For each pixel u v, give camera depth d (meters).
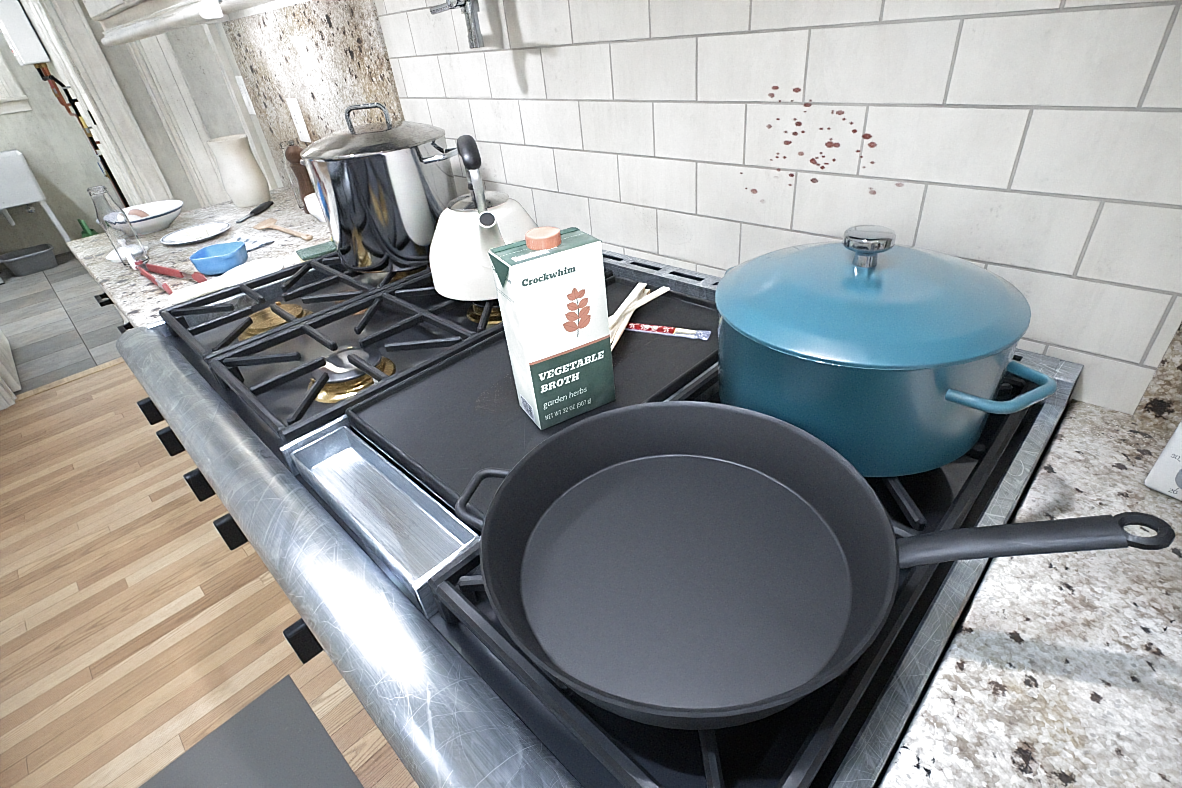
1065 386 0.572
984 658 0.391
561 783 0.348
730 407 0.510
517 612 0.393
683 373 0.662
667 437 0.532
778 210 0.749
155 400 0.814
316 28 1.342
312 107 1.546
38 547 1.934
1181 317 0.520
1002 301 0.465
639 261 0.950
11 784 1.288
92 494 2.148
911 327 0.438
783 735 0.377
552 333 0.562
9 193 4.372
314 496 0.624
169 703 1.415
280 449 0.636
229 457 0.654
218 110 3.007
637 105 0.828
